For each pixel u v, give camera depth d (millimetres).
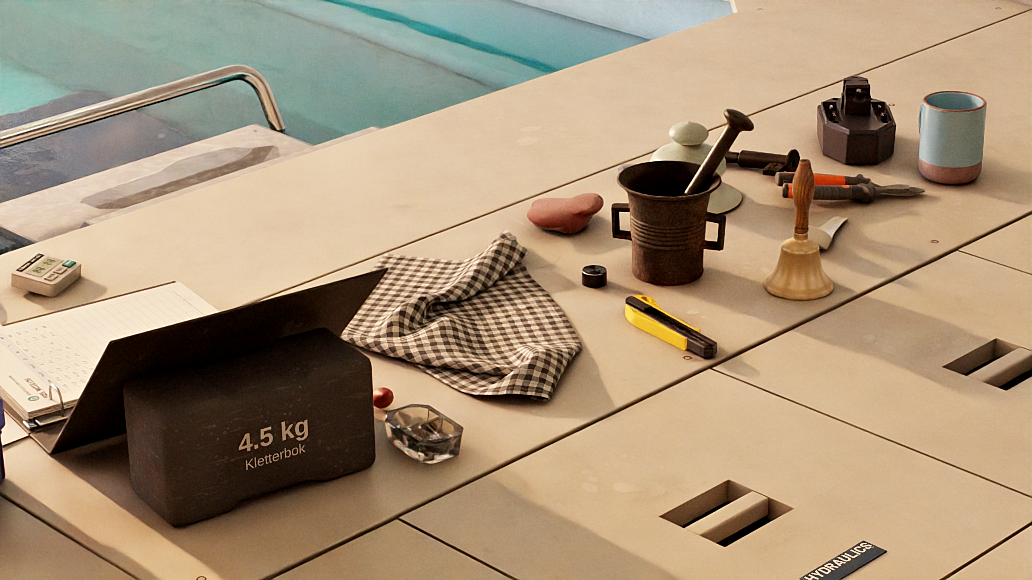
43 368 2461
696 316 2607
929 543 2138
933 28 3595
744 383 2452
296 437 2212
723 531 2182
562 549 2135
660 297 2657
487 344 2538
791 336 2559
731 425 2362
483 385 2444
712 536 2171
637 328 2579
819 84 3352
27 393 2406
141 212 2917
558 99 3303
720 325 2584
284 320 2241
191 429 2140
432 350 2495
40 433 2350
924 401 2408
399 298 2659
